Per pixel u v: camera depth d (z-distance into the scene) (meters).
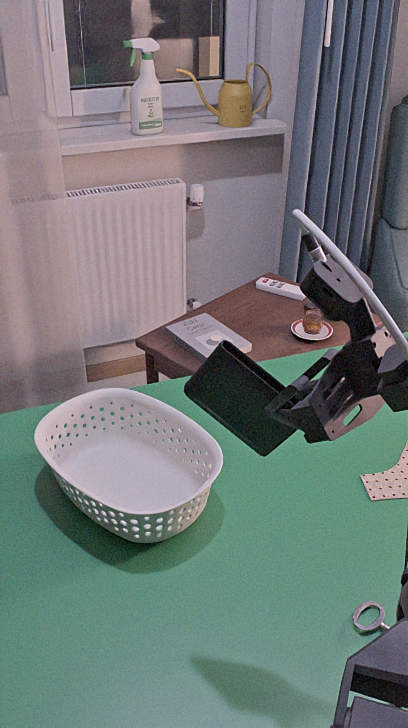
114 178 2.179
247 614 0.872
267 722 0.750
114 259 2.231
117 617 0.865
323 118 1.971
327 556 0.954
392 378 0.517
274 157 2.357
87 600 0.886
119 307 2.336
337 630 0.852
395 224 2.249
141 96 2.002
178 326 1.737
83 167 2.120
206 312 1.845
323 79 1.924
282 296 1.928
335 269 0.544
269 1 2.080
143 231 2.214
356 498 1.051
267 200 2.440
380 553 0.958
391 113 2.260
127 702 0.768
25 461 1.114
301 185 2.037
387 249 2.158
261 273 2.605
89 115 2.141
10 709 0.758
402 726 0.295
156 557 0.949
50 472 1.093
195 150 2.232
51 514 1.015
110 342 2.394
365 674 0.318
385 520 1.012
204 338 1.689
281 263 2.216
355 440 1.169
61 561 0.941
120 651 0.824
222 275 2.542
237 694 0.778
